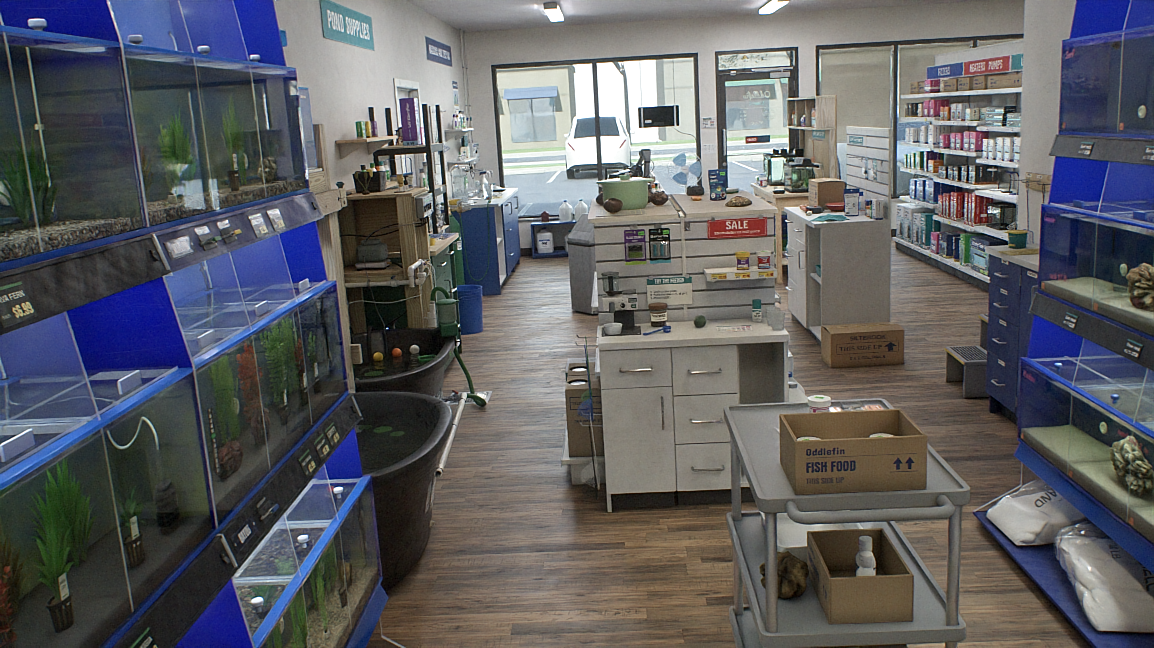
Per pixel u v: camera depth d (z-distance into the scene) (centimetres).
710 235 425.6
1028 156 563.3
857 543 255.6
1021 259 461.1
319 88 579.8
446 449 374.3
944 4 1145.5
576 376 467.5
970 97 952.7
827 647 243.5
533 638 321.9
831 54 1165.7
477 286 803.8
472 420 561.4
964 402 541.9
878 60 1165.6
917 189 1035.4
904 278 923.5
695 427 409.3
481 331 797.0
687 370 404.3
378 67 731.4
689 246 427.3
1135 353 296.6
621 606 339.5
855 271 648.2
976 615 319.9
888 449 221.0
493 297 948.6
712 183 473.5
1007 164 789.7
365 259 588.5
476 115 1188.6
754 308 422.7
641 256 415.9
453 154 1057.1
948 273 936.2
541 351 717.8
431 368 484.9
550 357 698.3
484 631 328.1
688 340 400.3
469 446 516.6
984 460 454.6
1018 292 471.6
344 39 637.9
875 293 650.9
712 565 366.1
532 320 829.9
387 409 437.5
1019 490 418.0
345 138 631.3
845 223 641.7
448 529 412.4
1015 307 476.1
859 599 230.6
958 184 905.0
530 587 357.2
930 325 728.4
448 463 492.6
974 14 1146.8
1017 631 308.9
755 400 439.5
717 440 410.3
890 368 618.8
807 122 944.2
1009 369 487.3
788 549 261.7
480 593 354.8
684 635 318.4
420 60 896.7
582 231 856.5
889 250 644.6
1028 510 364.0
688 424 409.2
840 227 642.3
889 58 1164.7
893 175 1190.1
